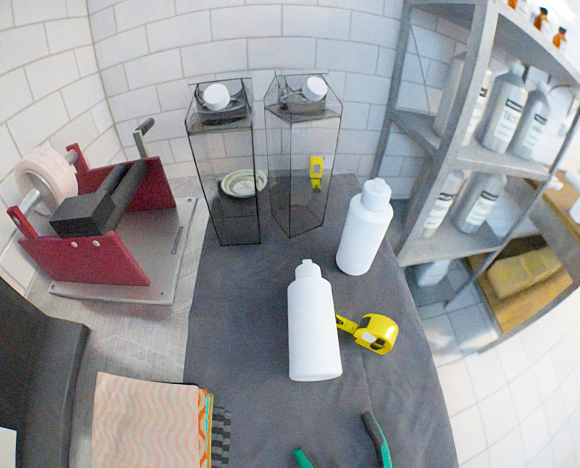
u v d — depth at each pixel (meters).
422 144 0.518
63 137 0.390
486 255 1.164
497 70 0.531
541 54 0.248
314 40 0.527
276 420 0.203
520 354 0.877
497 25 0.254
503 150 0.501
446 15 0.370
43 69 0.258
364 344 0.259
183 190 0.491
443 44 0.504
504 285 0.911
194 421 0.185
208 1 0.410
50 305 0.266
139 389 0.201
